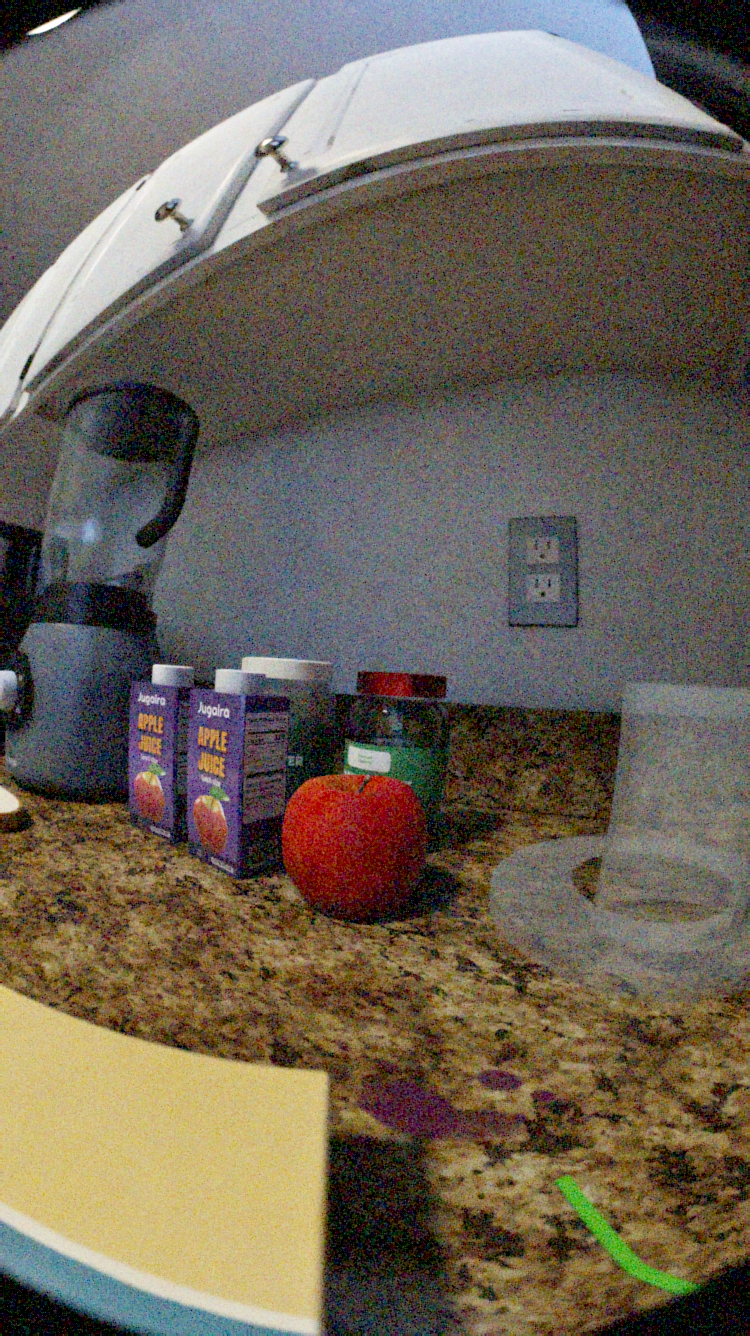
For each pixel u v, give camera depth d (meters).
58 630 0.312
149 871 0.215
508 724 0.406
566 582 0.402
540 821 0.361
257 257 0.272
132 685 0.284
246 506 0.604
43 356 0.373
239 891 0.211
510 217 0.210
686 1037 0.085
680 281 0.218
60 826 0.247
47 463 0.639
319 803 0.198
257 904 0.199
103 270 0.362
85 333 0.336
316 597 0.537
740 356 0.258
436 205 0.210
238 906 0.194
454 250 0.258
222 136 0.332
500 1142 0.062
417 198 0.205
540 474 0.421
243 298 0.326
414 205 0.213
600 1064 0.085
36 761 0.290
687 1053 0.077
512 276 0.278
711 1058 0.070
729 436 0.322
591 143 0.109
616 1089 0.072
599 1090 0.074
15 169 0.454
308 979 0.142
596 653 0.390
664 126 0.070
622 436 0.380
